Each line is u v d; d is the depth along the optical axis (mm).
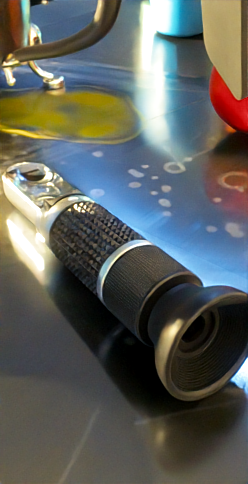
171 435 204
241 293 206
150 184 341
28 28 420
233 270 279
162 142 384
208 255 287
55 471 192
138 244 238
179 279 222
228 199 330
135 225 307
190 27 554
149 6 652
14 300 257
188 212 318
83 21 599
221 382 219
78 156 366
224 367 221
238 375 226
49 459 195
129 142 383
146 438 203
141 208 320
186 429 206
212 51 164
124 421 208
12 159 360
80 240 250
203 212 318
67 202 268
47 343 237
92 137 386
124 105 431
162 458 196
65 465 193
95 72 484
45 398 215
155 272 222
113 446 200
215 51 161
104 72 484
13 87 453
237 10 134
